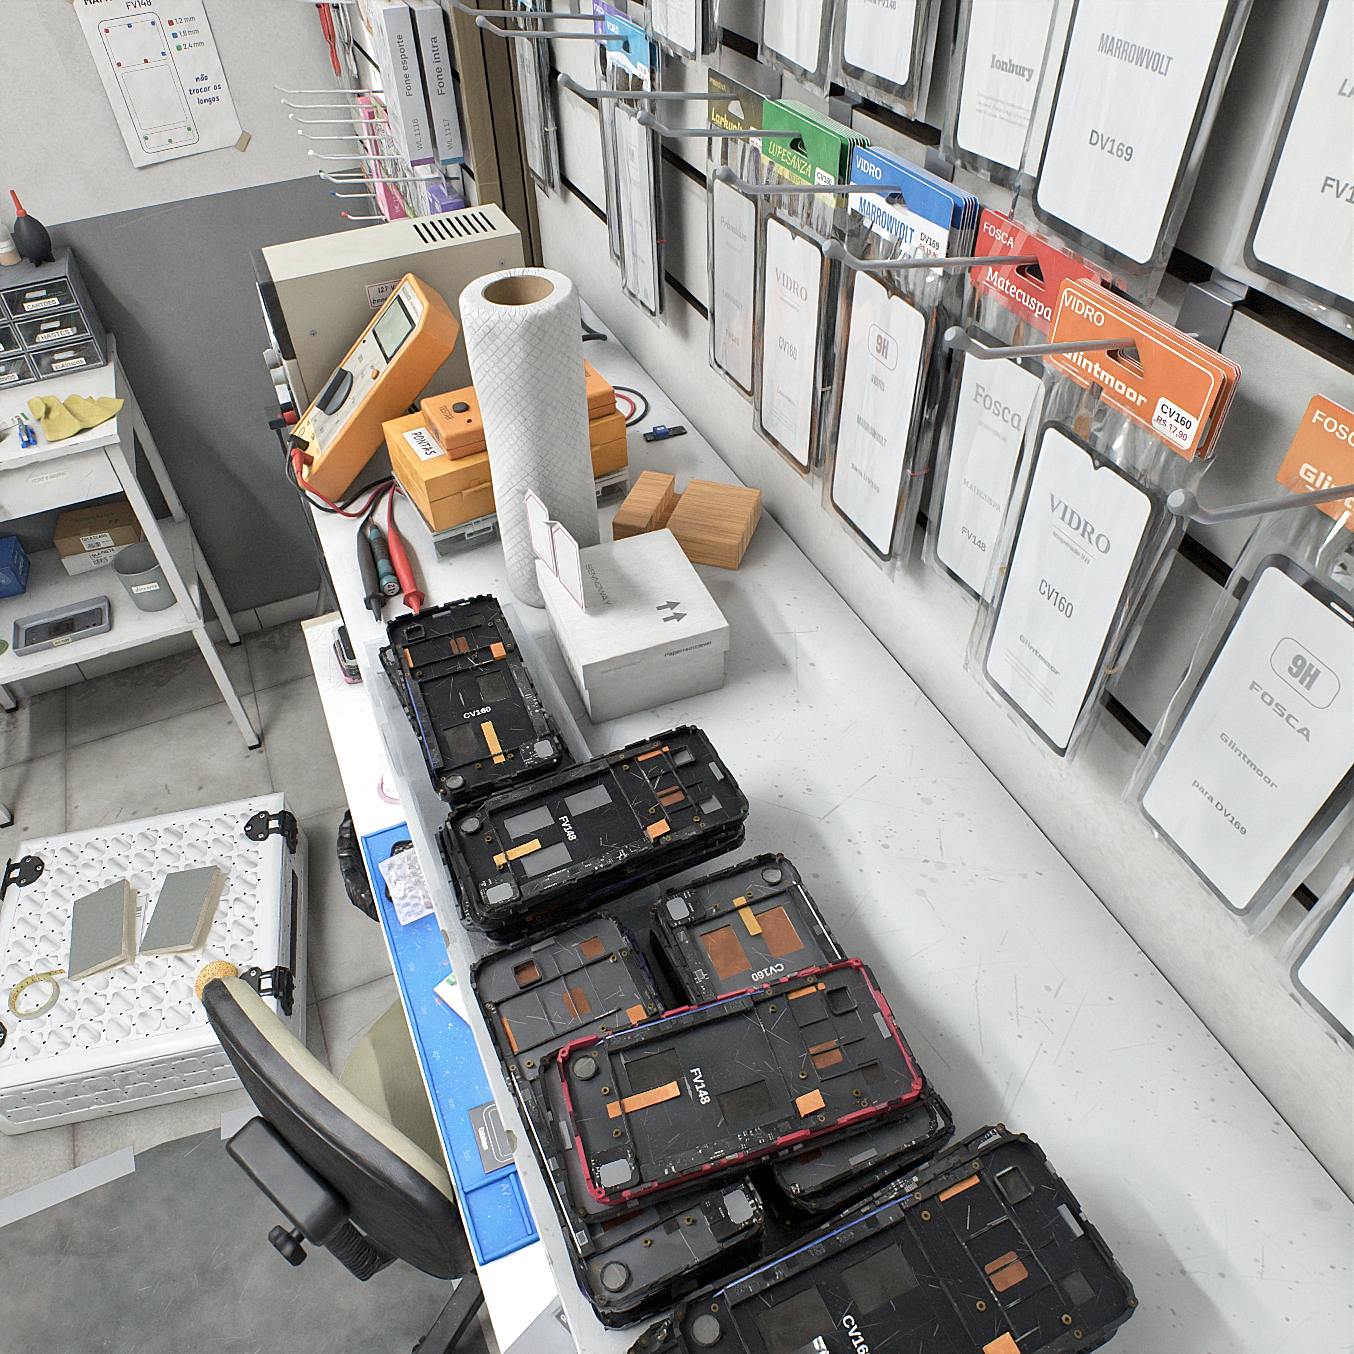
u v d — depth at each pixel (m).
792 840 0.584
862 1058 0.434
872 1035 0.442
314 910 2.012
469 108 1.057
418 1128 1.196
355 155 1.904
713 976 0.483
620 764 0.548
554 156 1.008
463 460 0.738
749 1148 0.405
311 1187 0.910
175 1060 1.637
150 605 2.045
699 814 0.523
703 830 0.510
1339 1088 0.426
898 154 0.517
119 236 1.899
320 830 2.153
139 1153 1.672
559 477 0.657
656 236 0.794
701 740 0.559
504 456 0.649
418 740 0.593
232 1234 1.580
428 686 0.616
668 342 0.904
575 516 0.685
